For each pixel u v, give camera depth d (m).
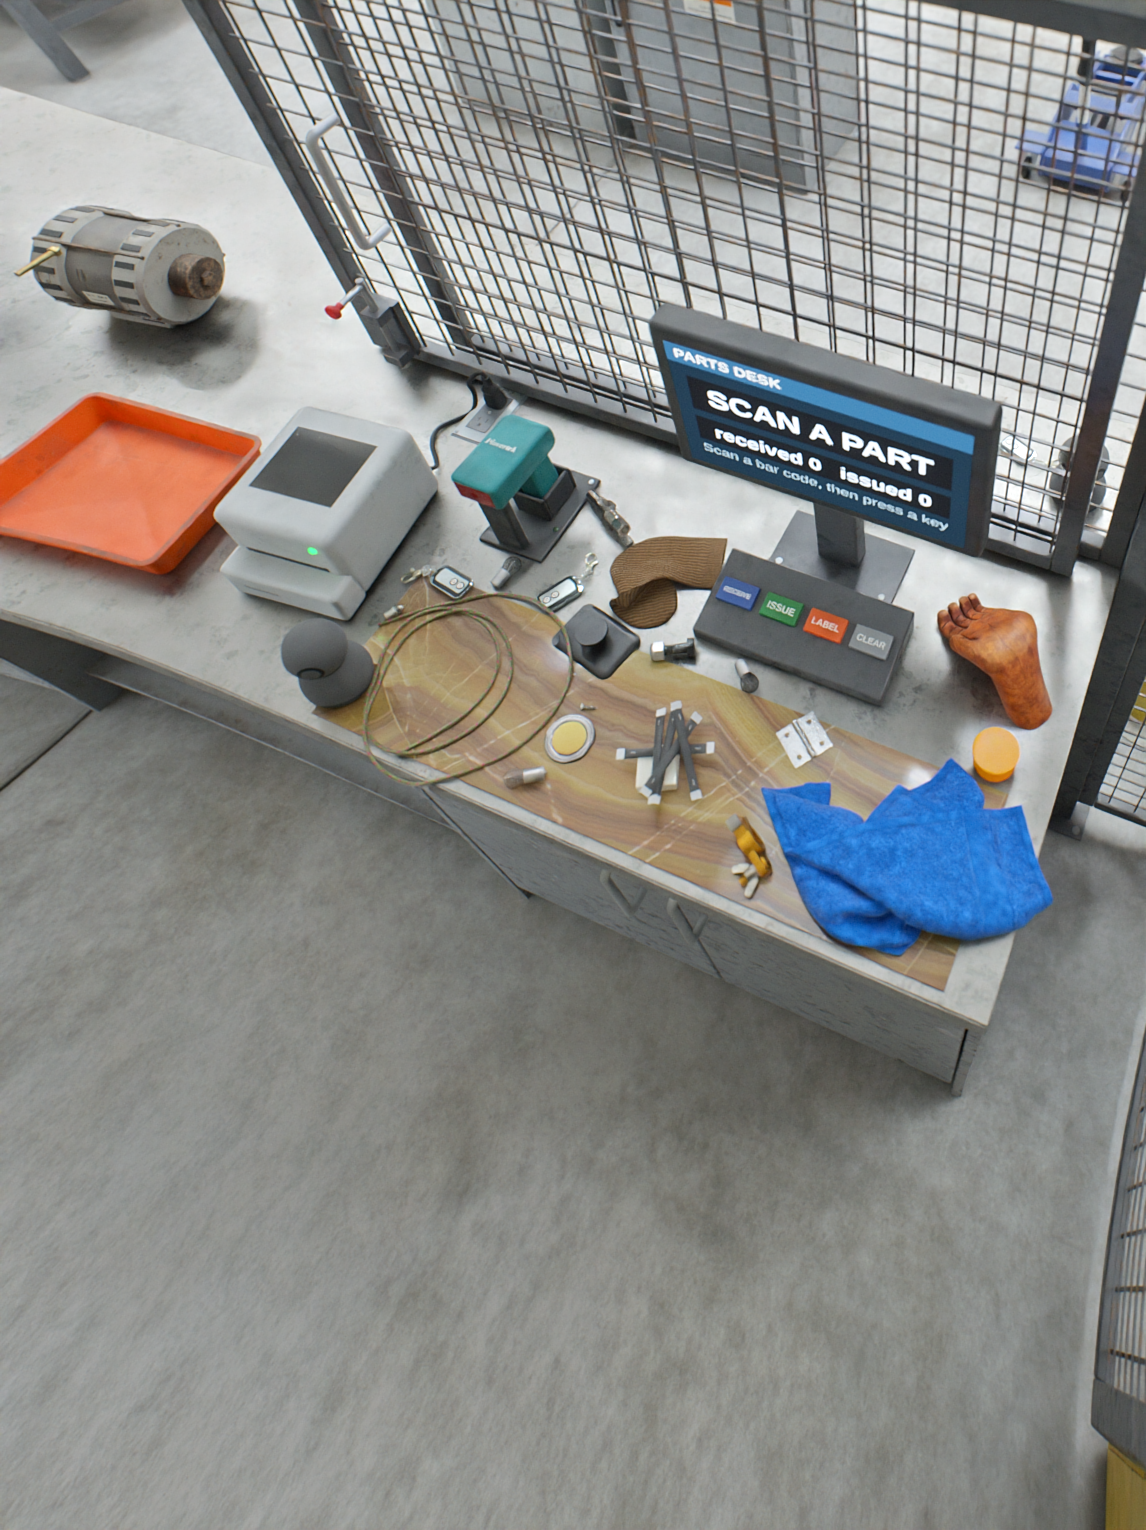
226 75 1.288
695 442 1.279
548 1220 1.709
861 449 1.156
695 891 1.152
